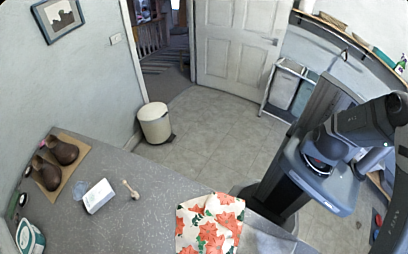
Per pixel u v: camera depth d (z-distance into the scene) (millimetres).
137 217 563
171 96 1814
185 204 570
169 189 582
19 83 200
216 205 559
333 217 1529
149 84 1893
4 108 215
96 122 1032
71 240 546
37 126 553
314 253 546
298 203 985
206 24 850
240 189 1288
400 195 137
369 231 1508
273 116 1761
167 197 577
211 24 840
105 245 545
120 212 566
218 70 1524
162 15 1288
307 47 776
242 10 546
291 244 550
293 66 1100
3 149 371
